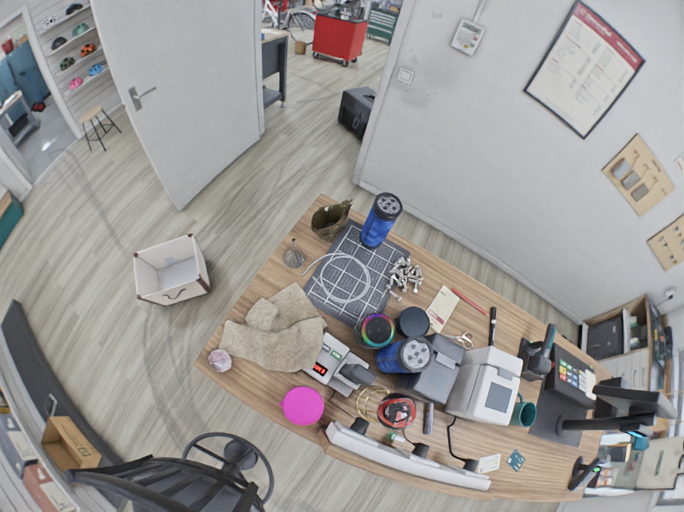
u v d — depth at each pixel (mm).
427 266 763
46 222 1445
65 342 1093
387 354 527
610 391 348
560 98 787
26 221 1377
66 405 823
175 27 799
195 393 1216
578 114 776
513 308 741
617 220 975
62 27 809
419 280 737
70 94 1364
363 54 3761
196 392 1220
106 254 1476
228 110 1623
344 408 546
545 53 672
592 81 602
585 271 1405
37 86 2091
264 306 619
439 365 515
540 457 491
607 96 592
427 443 519
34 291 1149
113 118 2220
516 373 502
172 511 229
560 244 1417
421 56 1048
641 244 908
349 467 1150
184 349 1324
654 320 908
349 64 3400
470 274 1882
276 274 680
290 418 455
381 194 624
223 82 1396
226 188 1910
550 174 1133
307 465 1128
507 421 437
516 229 1583
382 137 1624
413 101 1299
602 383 608
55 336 1079
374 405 558
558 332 1753
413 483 337
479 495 320
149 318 1357
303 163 2147
